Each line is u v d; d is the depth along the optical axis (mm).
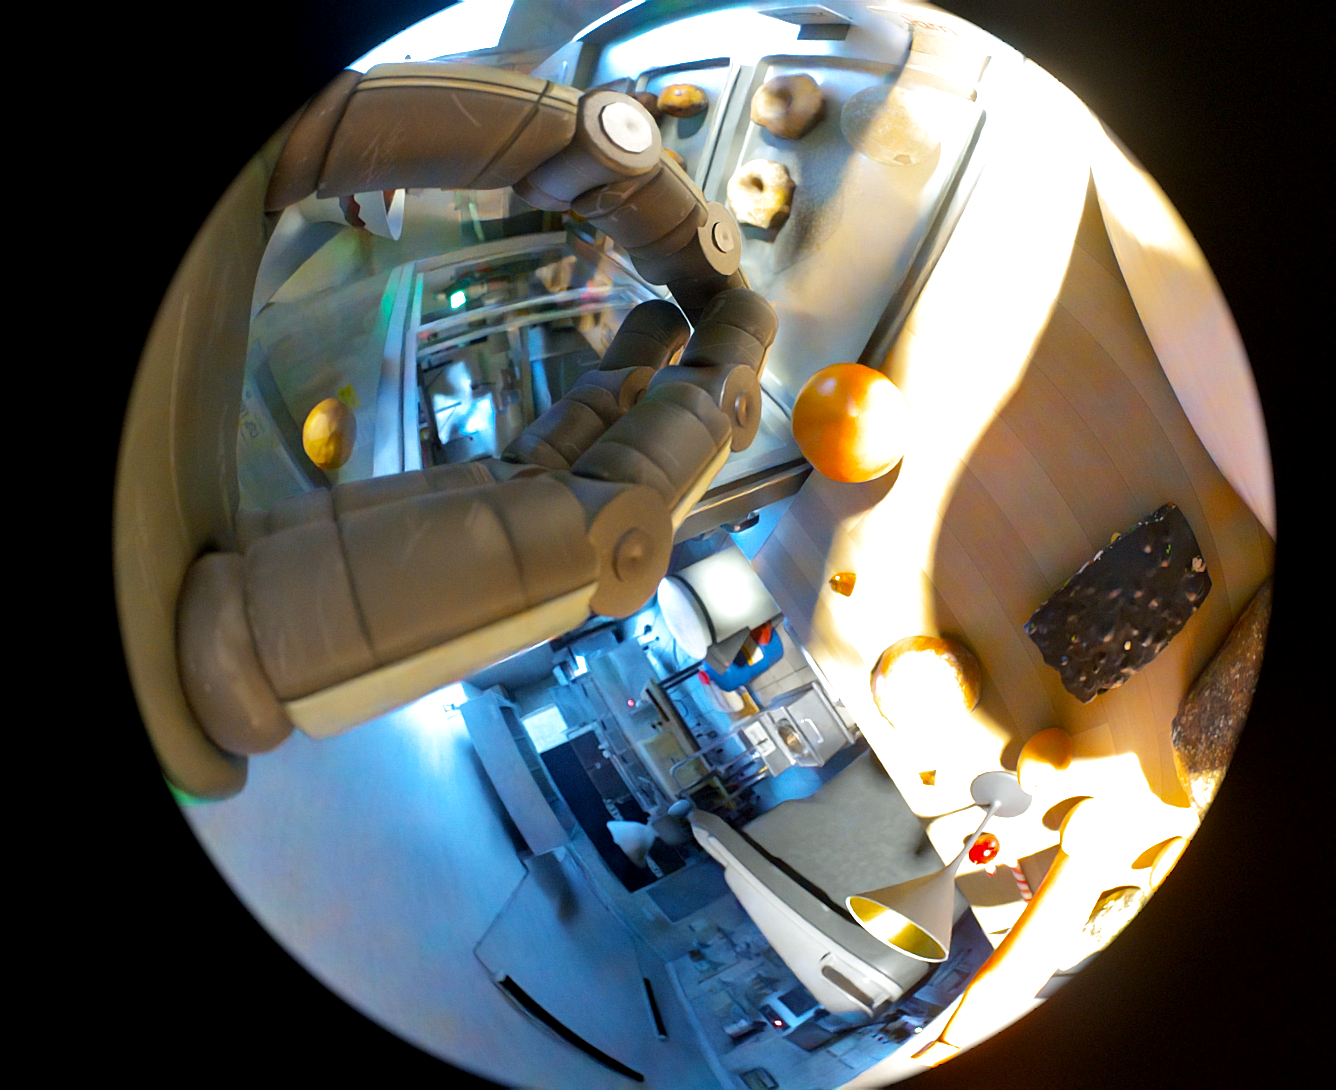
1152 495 84
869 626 323
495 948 1065
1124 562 100
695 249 60
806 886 590
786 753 1905
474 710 3396
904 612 282
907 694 233
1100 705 124
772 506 451
